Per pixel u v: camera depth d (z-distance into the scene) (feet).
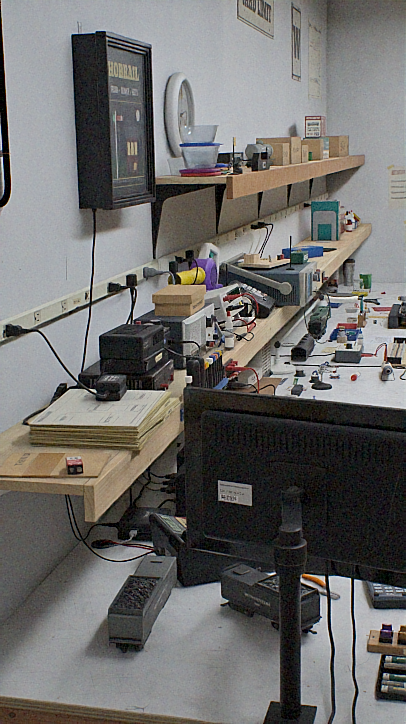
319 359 14.694
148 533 8.049
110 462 5.819
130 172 8.380
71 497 7.896
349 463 5.892
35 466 5.731
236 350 8.901
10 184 6.223
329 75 21.873
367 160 22.039
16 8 6.664
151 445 6.450
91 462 5.781
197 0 11.157
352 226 20.627
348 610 6.814
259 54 14.634
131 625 6.197
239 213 13.629
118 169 8.083
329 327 17.209
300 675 5.476
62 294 7.590
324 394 12.652
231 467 6.273
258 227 14.064
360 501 5.905
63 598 7.088
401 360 14.323
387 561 5.896
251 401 6.231
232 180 9.306
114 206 7.824
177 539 7.190
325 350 15.293
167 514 8.254
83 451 6.043
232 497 6.309
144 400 6.660
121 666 6.145
